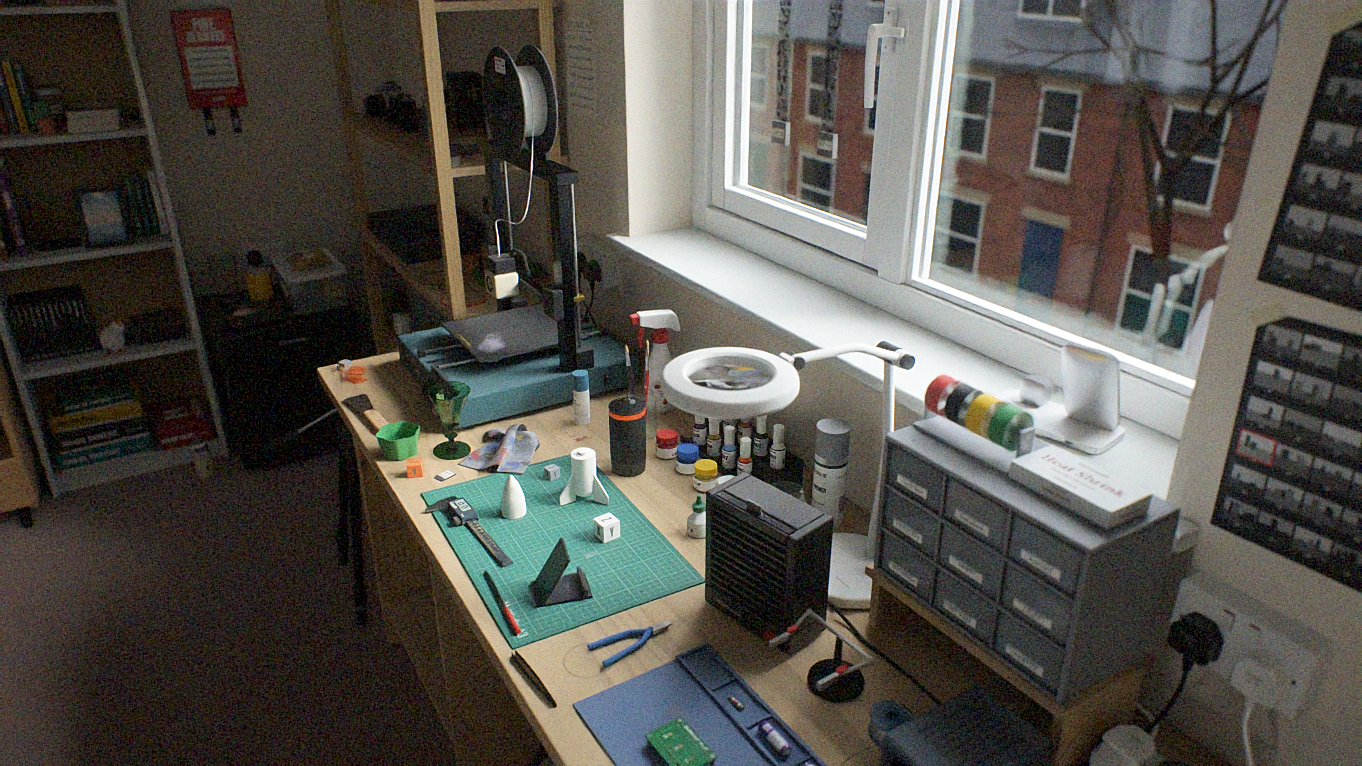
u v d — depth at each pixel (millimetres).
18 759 2063
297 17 3165
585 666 1232
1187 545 1057
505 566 1422
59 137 2713
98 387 3069
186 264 3257
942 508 1120
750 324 1760
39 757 2068
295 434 2342
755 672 1222
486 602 1347
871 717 1113
